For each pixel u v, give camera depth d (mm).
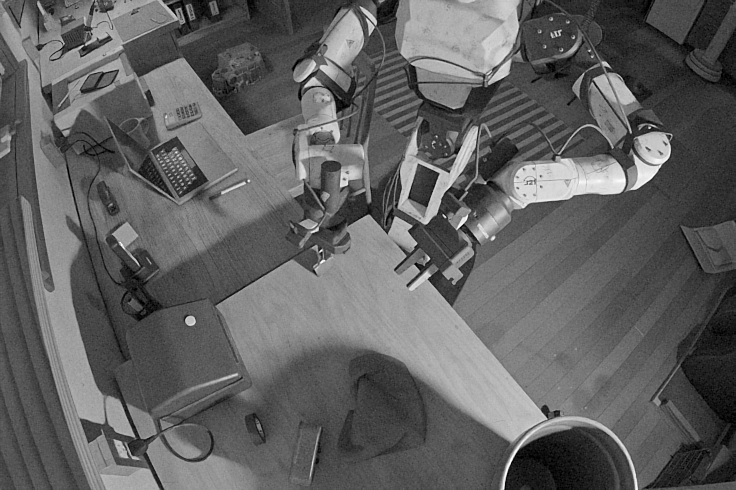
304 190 735
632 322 1773
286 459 739
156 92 1494
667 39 3351
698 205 2163
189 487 703
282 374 825
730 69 2913
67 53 1463
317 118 727
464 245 628
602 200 2152
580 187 614
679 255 1969
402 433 734
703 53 2948
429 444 755
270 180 1231
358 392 785
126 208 1185
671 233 2045
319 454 745
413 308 901
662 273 1910
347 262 959
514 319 1791
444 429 769
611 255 1965
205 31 3034
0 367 252
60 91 1249
